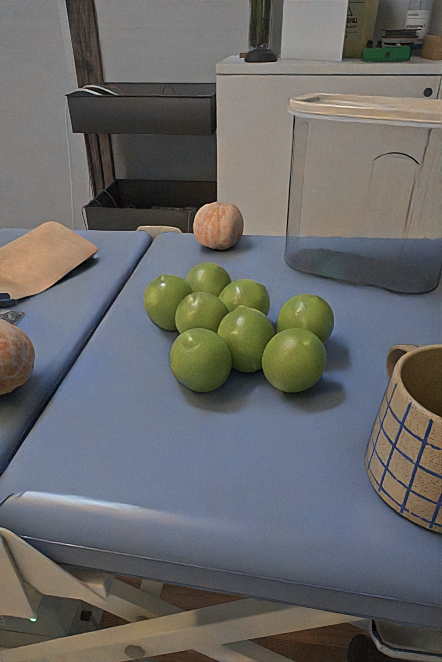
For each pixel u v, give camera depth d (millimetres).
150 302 454
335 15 1311
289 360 368
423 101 510
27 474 329
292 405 385
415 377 327
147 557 296
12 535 297
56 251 591
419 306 517
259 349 396
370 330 478
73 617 760
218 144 1436
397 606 277
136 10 1610
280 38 1598
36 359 442
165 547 294
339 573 278
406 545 283
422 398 342
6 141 1906
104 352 450
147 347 456
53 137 1873
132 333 477
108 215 1619
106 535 300
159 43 1653
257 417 374
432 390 337
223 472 329
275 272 590
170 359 383
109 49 1683
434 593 270
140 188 1911
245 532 292
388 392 294
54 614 702
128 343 462
